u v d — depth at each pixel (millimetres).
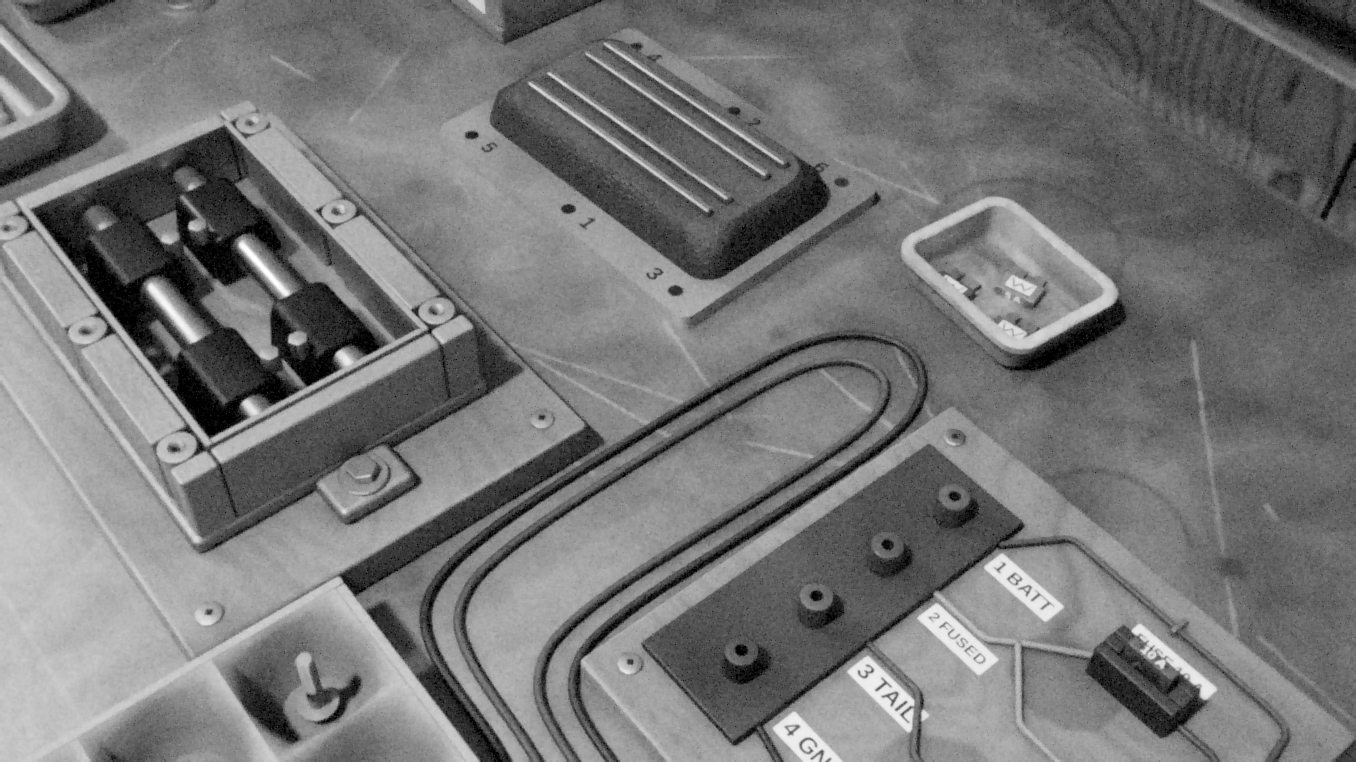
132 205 629
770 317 648
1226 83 714
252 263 595
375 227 594
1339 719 523
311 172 614
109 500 551
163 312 576
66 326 554
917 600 531
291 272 594
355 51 770
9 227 591
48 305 560
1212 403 621
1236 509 584
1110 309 656
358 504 543
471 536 567
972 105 752
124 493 553
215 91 745
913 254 645
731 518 573
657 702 505
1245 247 685
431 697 487
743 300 655
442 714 483
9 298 619
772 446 600
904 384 624
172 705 490
